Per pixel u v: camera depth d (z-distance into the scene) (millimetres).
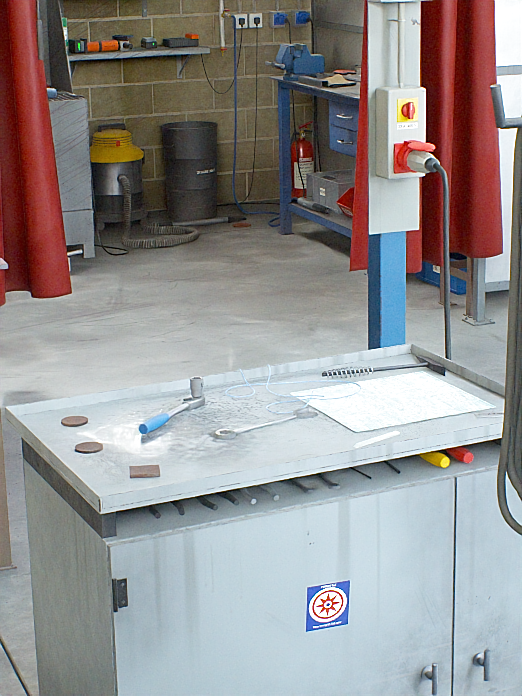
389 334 4743
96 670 3135
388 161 4498
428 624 3319
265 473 3012
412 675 3334
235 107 9332
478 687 3423
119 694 3024
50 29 8724
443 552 3290
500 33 6609
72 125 8181
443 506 3260
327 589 3178
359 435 3248
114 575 2956
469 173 6652
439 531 3271
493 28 6454
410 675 3332
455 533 3293
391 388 3553
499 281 6905
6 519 4382
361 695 3287
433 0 6353
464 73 6578
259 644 3141
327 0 9462
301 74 8458
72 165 8235
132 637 3007
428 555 3274
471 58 6485
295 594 3150
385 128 4486
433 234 6607
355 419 3341
